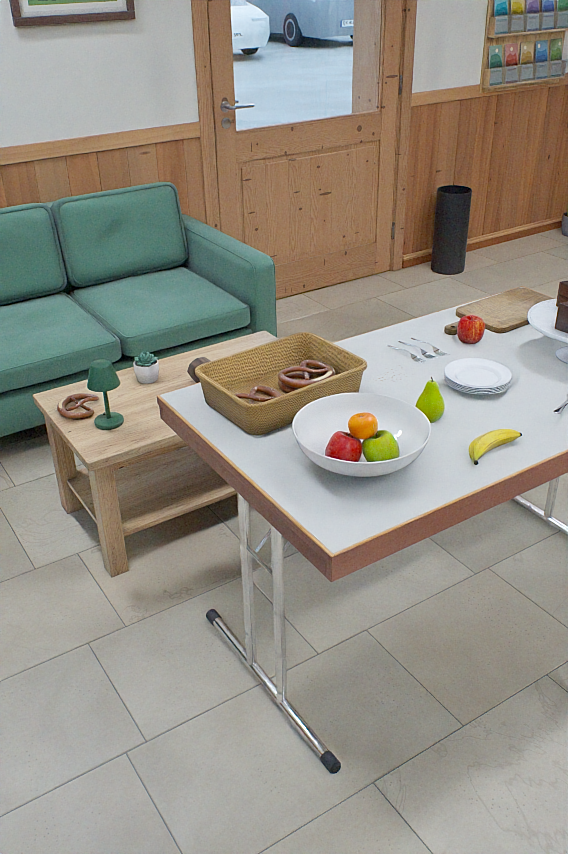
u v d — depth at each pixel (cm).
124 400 260.8
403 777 191.3
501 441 176.7
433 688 214.0
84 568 258.5
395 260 485.5
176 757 197.2
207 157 391.0
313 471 171.4
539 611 237.8
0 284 331.1
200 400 199.4
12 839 179.8
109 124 360.3
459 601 242.1
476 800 185.8
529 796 186.3
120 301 337.3
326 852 175.7
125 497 267.7
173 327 320.7
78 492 270.7
